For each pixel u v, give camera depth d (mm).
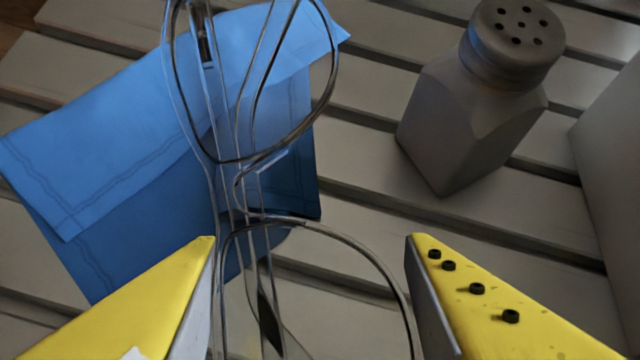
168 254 254
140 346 92
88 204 260
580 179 306
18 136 272
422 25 352
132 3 330
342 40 335
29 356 89
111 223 258
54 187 262
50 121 279
